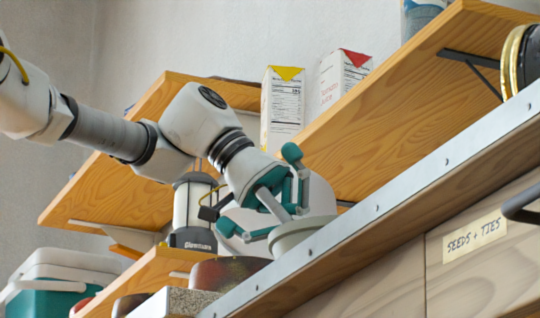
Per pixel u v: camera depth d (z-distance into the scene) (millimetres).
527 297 967
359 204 1141
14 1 4566
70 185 3335
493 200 1031
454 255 1069
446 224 1090
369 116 2170
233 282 1643
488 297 1014
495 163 989
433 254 1102
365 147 2285
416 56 1974
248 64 3223
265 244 2183
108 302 2931
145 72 4010
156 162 1888
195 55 3612
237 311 1356
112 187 3324
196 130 1879
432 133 2225
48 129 1750
